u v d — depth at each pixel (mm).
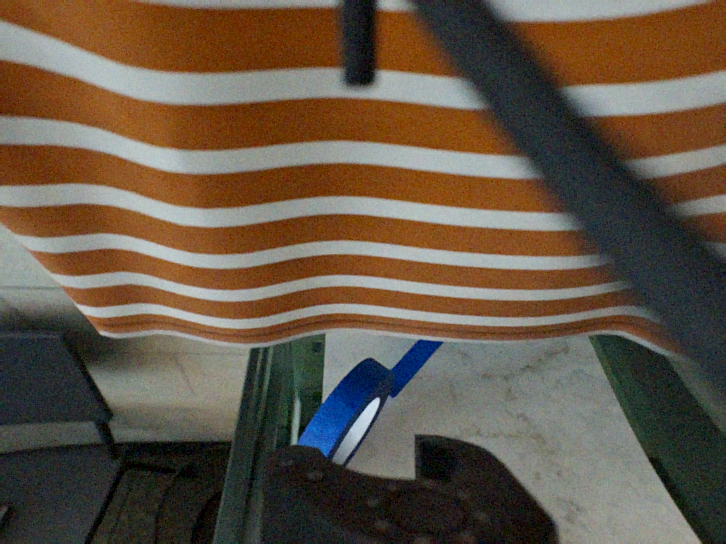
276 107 153
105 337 807
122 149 168
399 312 259
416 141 166
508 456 429
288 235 203
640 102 150
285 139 164
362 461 417
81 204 194
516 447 435
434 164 173
